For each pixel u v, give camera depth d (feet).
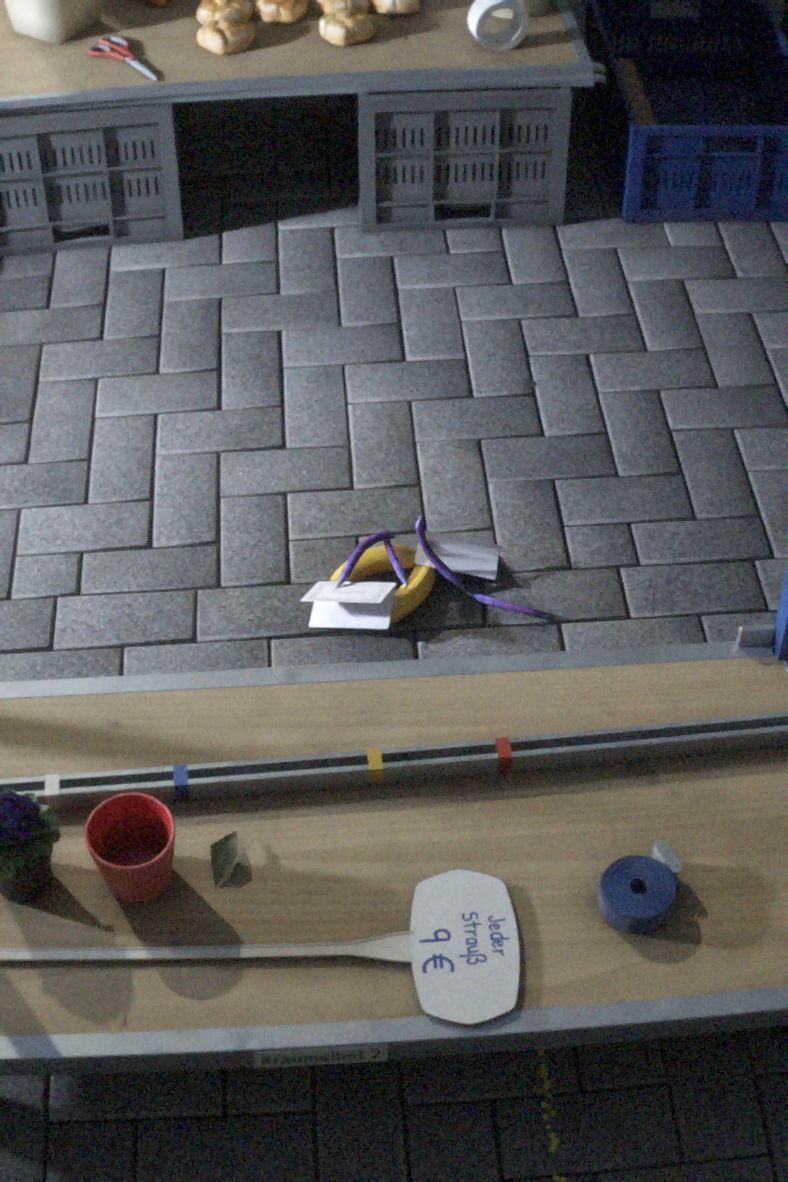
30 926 6.350
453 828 6.682
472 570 8.502
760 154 10.452
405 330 9.996
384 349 9.868
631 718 7.069
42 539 8.773
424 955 6.241
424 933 6.309
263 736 7.006
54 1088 6.591
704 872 6.526
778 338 9.970
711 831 6.663
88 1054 5.966
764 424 9.416
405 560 8.537
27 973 6.204
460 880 6.475
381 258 10.513
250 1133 6.470
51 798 6.675
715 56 12.016
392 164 10.375
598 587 8.532
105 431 9.376
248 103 11.890
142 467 9.163
